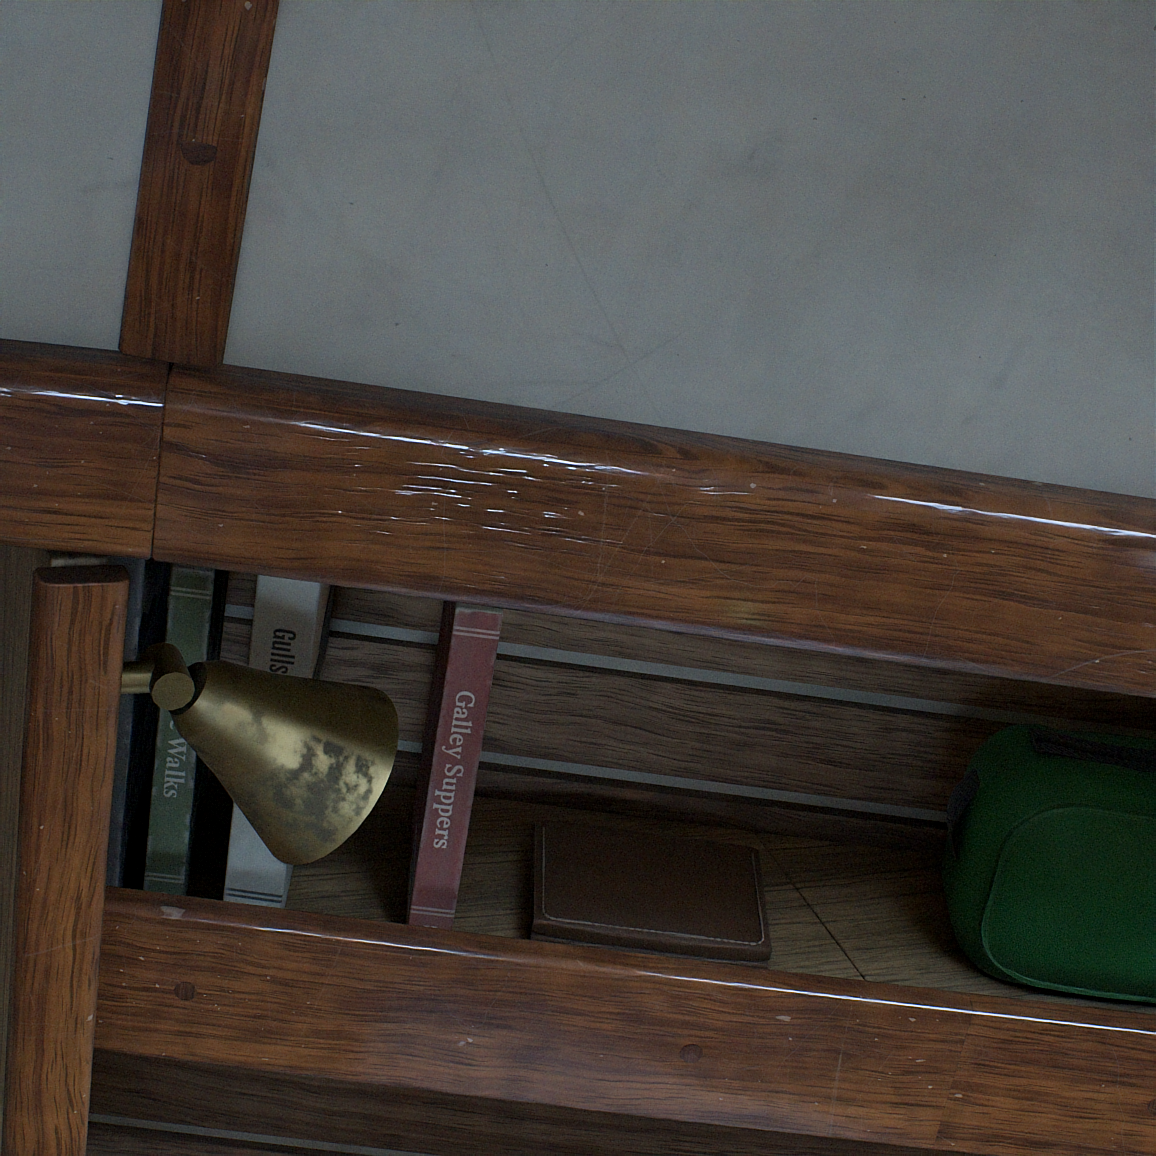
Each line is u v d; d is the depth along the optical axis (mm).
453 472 682
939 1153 1299
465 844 1055
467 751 1033
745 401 691
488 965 1005
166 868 1057
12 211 655
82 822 736
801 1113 1042
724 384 688
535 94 638
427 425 679
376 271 669
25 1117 782
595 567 696
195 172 648
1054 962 1097
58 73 633
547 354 683
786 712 1201
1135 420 692
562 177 652
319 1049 1023
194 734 878
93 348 682
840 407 692
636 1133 1289
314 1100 1275
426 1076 1030
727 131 643
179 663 872
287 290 673
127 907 991
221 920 994
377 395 684
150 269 665
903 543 693
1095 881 1075
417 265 668
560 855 1136
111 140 645
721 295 672
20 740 760
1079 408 690
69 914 751
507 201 656
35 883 741
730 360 684
